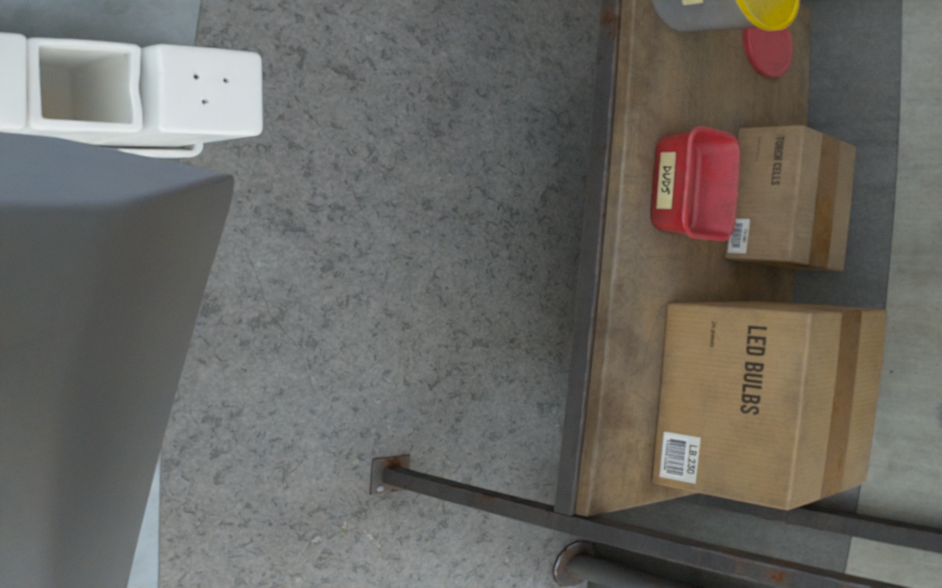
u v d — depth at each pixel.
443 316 1.330
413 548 1.337
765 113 1.221
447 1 1.277
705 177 1.119
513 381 1.433
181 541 1.097
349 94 1.190
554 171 1.446
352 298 1.227
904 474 1.248
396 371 1.286
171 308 0.056
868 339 1.094
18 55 0.313
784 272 1.286
